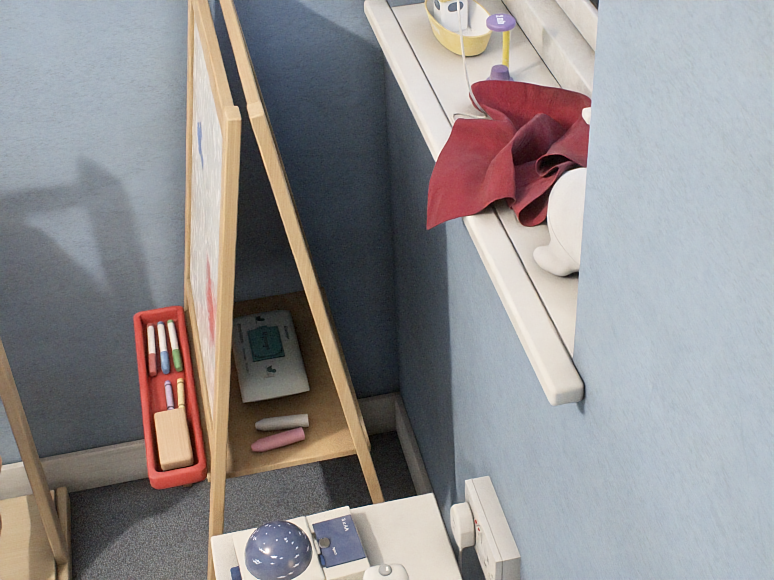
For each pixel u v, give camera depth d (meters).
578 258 1.217
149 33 1.823
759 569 0.833
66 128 1.888
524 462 1.460
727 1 0.735
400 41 1.710
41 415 2.231
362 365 2.332
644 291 0.960
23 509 2.248
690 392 0.901
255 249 2.109
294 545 1.629
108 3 1.780
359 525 1.741
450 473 1.983
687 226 0.854
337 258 2.161
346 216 2.109
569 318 1.231
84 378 2.200
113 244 2.038
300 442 1.822
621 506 1.114
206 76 1.630
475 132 1.478
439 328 1.858
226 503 2.311
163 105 1.901
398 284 2.180
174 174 1.981
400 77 1.637
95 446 2.307
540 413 1.345
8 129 1.867
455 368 1.787
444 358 1.860
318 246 2.135
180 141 1.946
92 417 2.261
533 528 1.472
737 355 0.809
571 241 1.220
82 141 1.908
